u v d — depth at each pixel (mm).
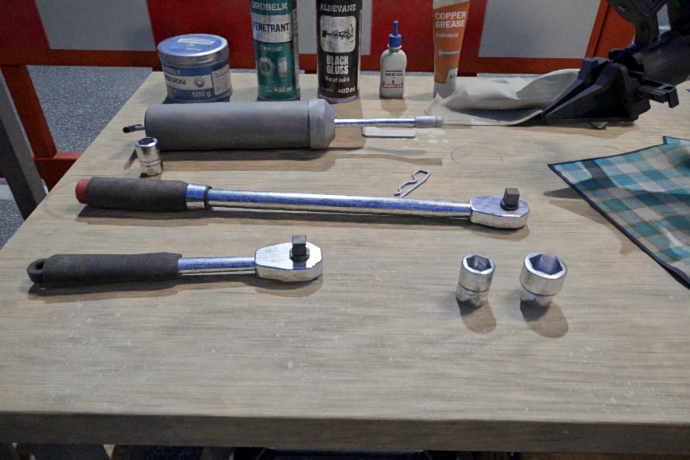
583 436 366
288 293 451
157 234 515
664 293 458
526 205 530
